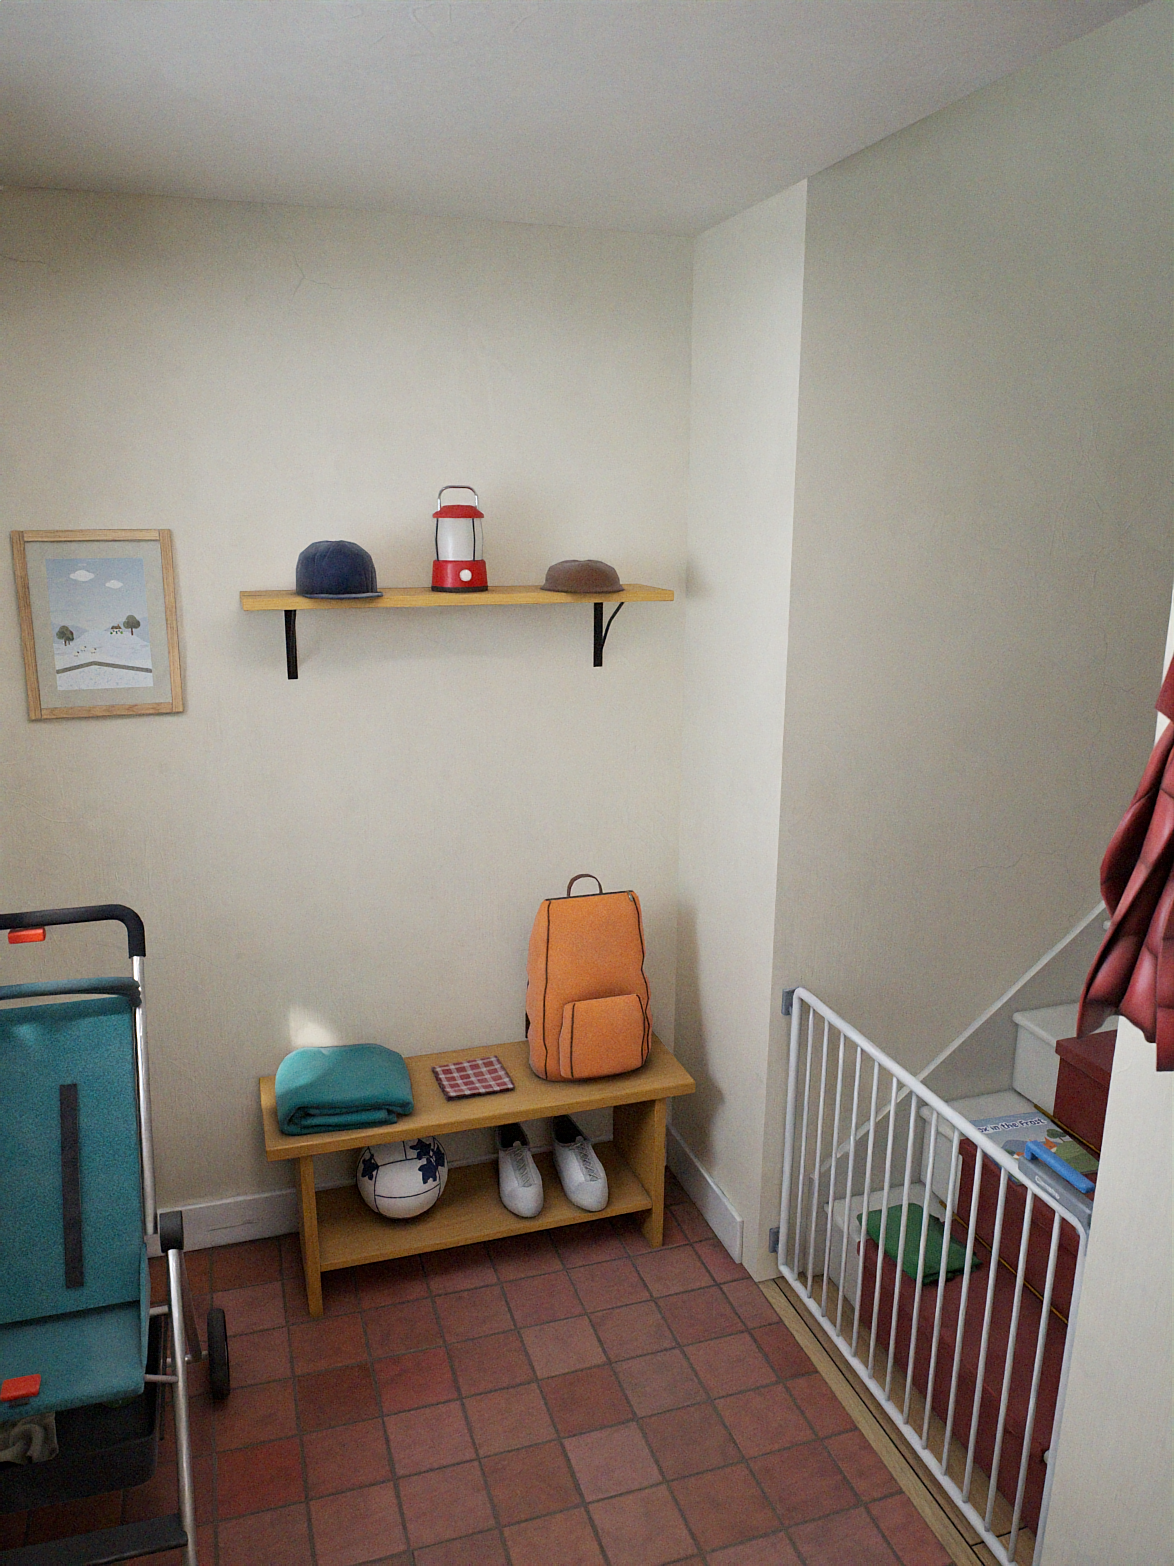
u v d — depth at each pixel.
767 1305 2.514
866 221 2.100
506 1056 2.724
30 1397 1.618
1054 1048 2.518
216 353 2.273
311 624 2.453
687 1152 2.902
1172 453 2.438
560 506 2.568
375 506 2.440
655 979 2.924
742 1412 2.210
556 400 2.511
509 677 2.621
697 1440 2.142
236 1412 2.195
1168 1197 1.392
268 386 2.318
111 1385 1.646
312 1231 2.410
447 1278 2.595
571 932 2.555
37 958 2.427
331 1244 2.506
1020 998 2.615
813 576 2.230
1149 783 1.204
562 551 2.593
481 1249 2.699
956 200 2.147
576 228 2.440
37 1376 1.642
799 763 2.315
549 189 2.142
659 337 2.552
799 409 2.142
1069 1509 1.598
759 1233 2.559
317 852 2.570
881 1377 2.300
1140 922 1.205
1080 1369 1.562
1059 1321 2.175
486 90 1.616
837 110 1.685
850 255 2.105
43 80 1.562
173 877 2.481
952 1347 2.110
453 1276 2.602
